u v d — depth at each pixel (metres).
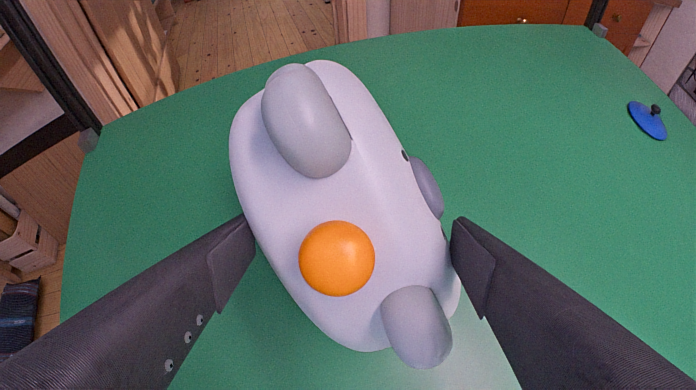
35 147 0.829
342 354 0.247
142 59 1.206
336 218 0.085
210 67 1.852
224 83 0.454
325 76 0.095
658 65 0.968
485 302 0.069
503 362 0.228
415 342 0.078
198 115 0.419
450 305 0.101
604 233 0.279
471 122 0.375
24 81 0.623
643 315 0.222
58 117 0.810
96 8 0.769
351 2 0.941
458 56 0.455
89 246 0.316
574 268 0.264
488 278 0.067
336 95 0.089
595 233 0.281
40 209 1.021
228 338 0.258
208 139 0.390
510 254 0.066
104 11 0.833
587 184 0.315
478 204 0.313
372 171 0.083
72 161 0.951
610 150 0.341
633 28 0.785
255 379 0.237
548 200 0.308
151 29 1.389
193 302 0.061
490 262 0.067
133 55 1.100
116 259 0.305
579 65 0.451
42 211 1.033
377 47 0.475
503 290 0.061
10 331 0.823
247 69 0.468
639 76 0.445
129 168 0.378
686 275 0.231
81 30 0.712
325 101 0.073
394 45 0.477
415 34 0.495
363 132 0.086
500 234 0.293
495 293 0.065
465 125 0.372
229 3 2.481
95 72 0.808
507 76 0.426
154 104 0.450
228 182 0.349
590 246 0.274
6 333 0.810
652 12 0.840
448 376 0.229
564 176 0.323
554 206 0.303
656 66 0.983
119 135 0.420
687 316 0.206
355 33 1.054
